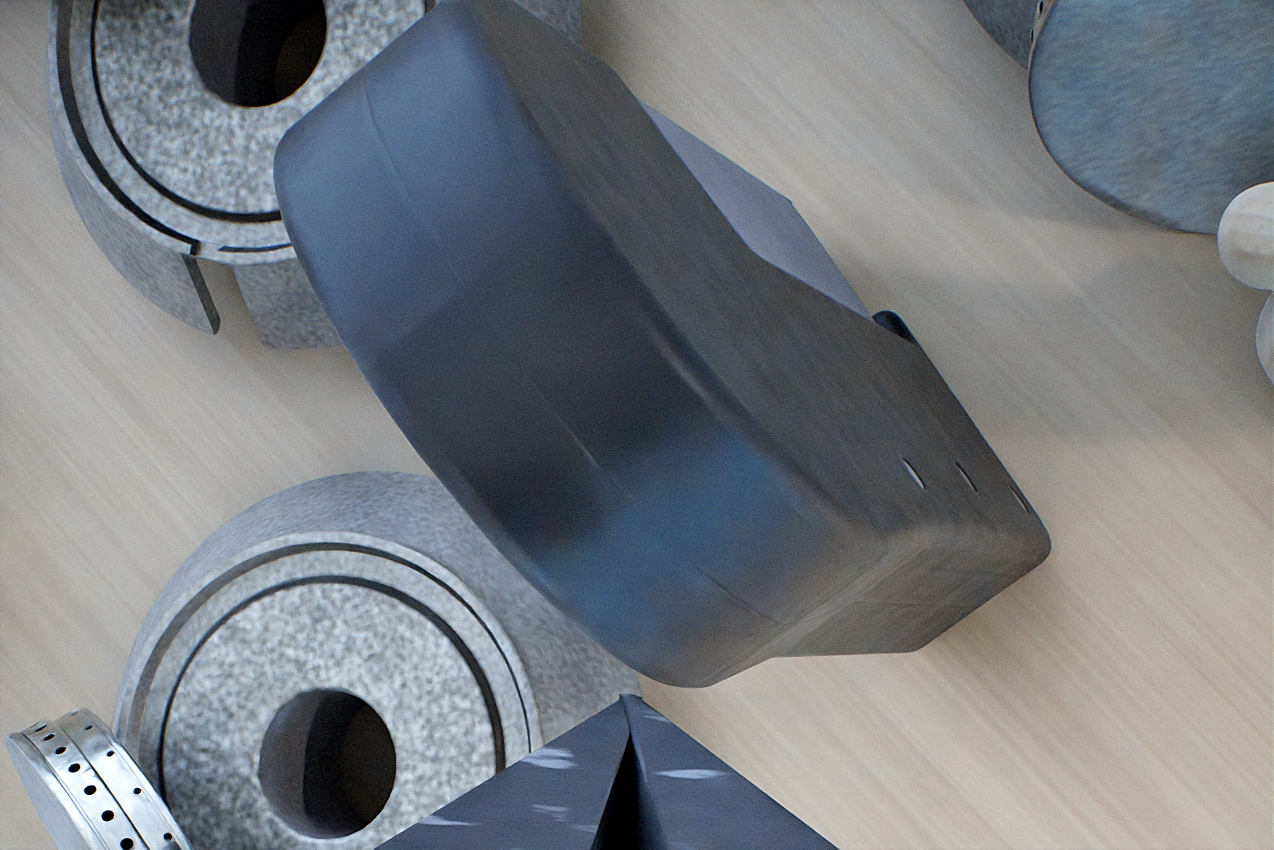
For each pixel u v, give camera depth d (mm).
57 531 519
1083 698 461
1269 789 452
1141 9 403
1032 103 419
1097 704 460
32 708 522
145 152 473
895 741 471
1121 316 457
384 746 500
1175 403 455
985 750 466
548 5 463
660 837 253
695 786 263
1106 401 458
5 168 520
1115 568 459
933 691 469
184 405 510
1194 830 456
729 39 476
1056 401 461
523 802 256
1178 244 454
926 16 465
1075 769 462
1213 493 453
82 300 516
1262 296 450
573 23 467
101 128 477
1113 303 457
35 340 520
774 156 474
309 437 503
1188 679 456
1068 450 460
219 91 474
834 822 475
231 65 484
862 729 473
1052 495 461
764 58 474
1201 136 425
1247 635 452
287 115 465
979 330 464
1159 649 457
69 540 519
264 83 499
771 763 478
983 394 465
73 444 518
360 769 502
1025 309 462
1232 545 453
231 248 469
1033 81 415
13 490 522
